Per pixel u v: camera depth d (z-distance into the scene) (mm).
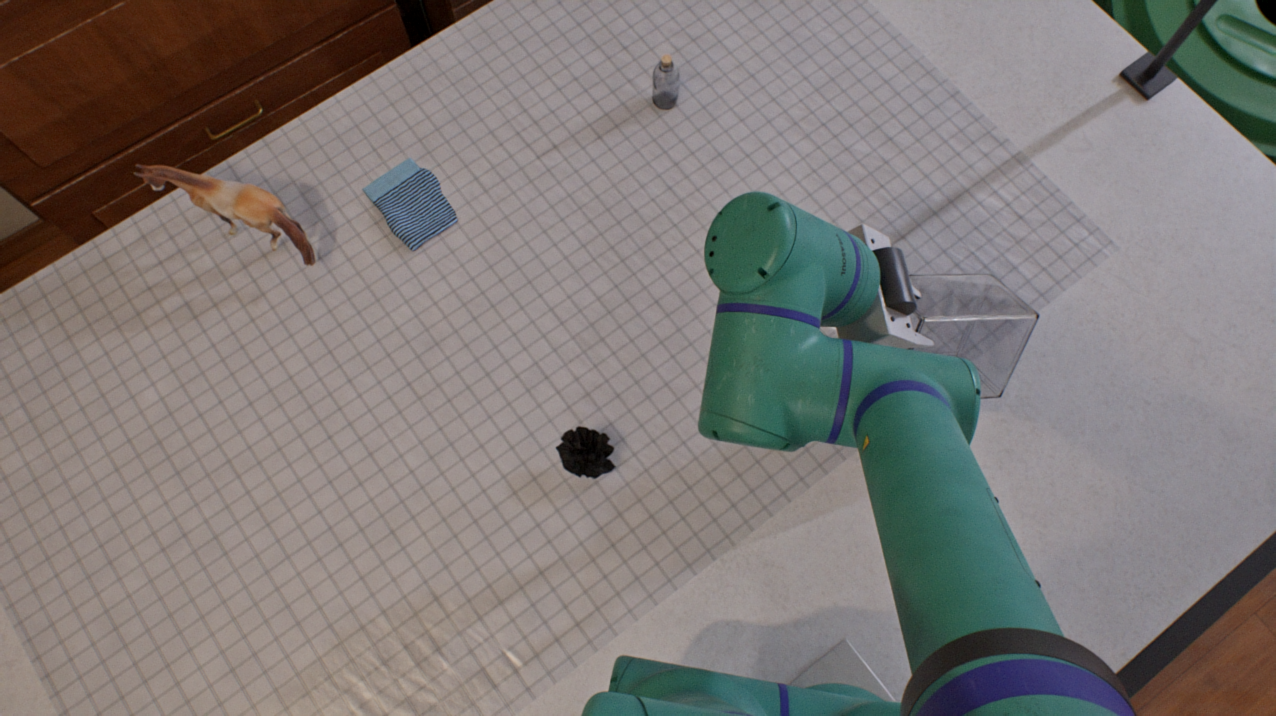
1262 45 1647
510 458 1290
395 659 1206
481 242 1398
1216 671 2012
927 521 625
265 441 1301
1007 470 1279
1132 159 1433
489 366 1334
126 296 1375
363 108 1476
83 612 1229
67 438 1306
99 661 1209
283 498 1275
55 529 1265
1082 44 1502
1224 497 1264
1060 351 1334
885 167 1432
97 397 1325
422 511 1268
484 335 1349
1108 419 1301
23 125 1701
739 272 890
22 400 1324
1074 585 1228
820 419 880
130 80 1760
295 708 1188
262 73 1956
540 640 1212
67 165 1833
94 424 1312
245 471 1288
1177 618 1215
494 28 1523
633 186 1426
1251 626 2041
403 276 1381
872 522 1258
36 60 1615
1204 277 1369
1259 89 1620
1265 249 1382
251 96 1973
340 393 1323
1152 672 1195
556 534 1256
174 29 1729
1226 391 1312
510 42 1513
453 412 1312
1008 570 562
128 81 1759
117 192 1964
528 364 1334
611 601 1227
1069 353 1333
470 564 1244
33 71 1628
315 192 1428
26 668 1207
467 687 1194
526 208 1415
